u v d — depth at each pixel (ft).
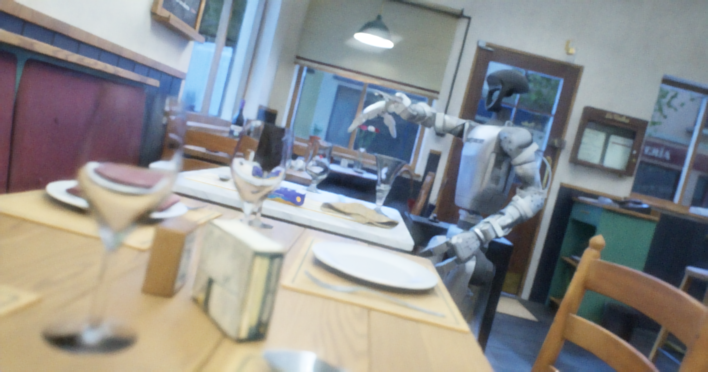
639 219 12.109
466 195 5.266
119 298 1.548
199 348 1.357
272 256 1.451
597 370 9.559
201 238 2.498
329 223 3.960
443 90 13.914
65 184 2.611
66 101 4.556
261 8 12.279
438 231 6.410
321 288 2.126
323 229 4.160
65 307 1.398
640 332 13.629
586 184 13.951
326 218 4.106
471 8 13.785
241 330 1.435
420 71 13.785
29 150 4.140
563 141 13.813
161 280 1.634
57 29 4.366
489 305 6.443
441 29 13.748
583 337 2.974
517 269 14.122
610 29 13.725
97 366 1.149
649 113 13.813
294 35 13.935
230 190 4.307
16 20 3.934
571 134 13.892
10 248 1.733
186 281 1.842
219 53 10.022
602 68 13.783
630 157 13.620
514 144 4.806
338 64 13.828
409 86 13.811
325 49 13.816
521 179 4.891
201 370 1.244
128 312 1.467
